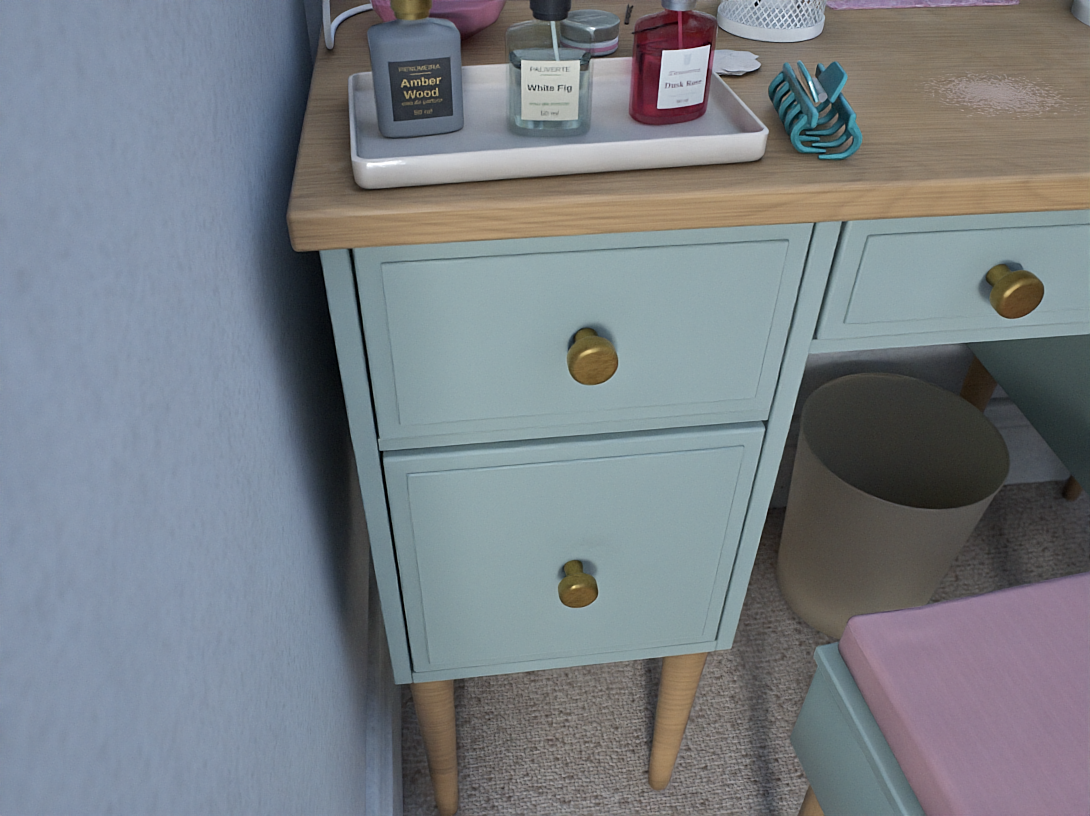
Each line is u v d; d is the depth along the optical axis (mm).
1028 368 1024
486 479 608
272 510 503
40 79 235
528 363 547
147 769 275
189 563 338
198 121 401
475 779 1009
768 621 1178
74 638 231
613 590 707
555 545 662
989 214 521
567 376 558
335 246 466
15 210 216
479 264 497
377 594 1001
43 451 222
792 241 517
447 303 511
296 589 558
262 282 525
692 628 756
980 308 565
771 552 1268
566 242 498
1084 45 668
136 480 288
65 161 248
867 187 483
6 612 197
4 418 203
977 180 490
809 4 695
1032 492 1361
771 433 621
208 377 387
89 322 258
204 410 377
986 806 520
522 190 471
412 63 483
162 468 315
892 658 598
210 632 359
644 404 582
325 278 496
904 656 599
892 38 669
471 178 474
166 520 315
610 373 522
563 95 495
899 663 595
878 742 597
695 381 574
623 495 636
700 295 530
